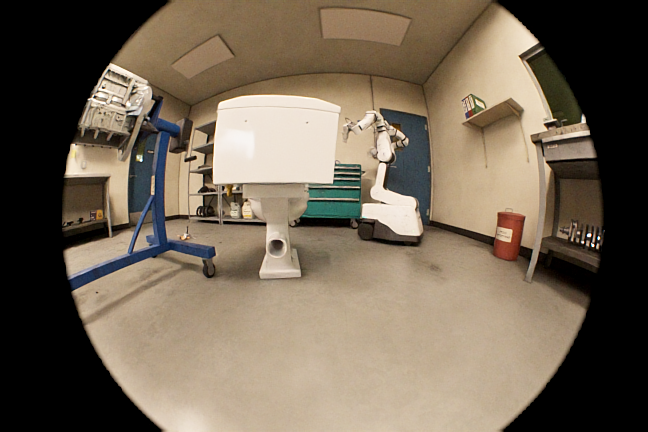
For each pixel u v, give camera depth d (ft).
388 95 7.428
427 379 0.653
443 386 0.527
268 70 6.483
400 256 3.594
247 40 3.651
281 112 1.471
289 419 0.409
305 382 0.756
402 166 8.006
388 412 0.452
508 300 1.157
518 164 2.419
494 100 2.569
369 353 1.063
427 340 1.089
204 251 1.961
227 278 2.207
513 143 2.423
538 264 1.591
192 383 0.398
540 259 1.591
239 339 1.077
